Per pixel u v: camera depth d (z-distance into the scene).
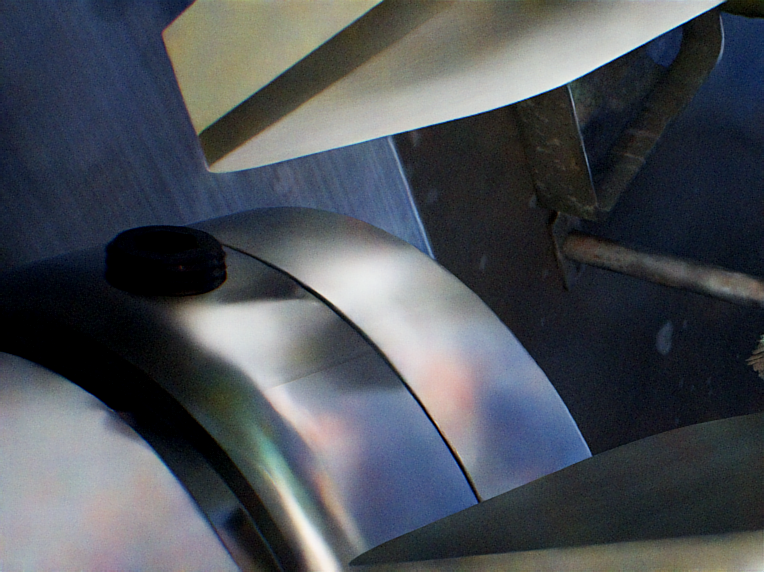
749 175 2.633
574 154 1.942
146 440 0.133
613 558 0.061
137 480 0.125
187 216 0.199
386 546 0.083
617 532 0.063
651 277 2.078
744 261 2.709
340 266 0.148
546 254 2.101
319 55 0.067
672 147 2.352
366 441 0.133
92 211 0.185
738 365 2.807
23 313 0.140
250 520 0.133
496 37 0.068
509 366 0.148
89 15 0.177
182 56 0.076
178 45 0.076
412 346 0.142
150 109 0.189
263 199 0.211
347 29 0.064
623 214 2.268
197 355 0.131
